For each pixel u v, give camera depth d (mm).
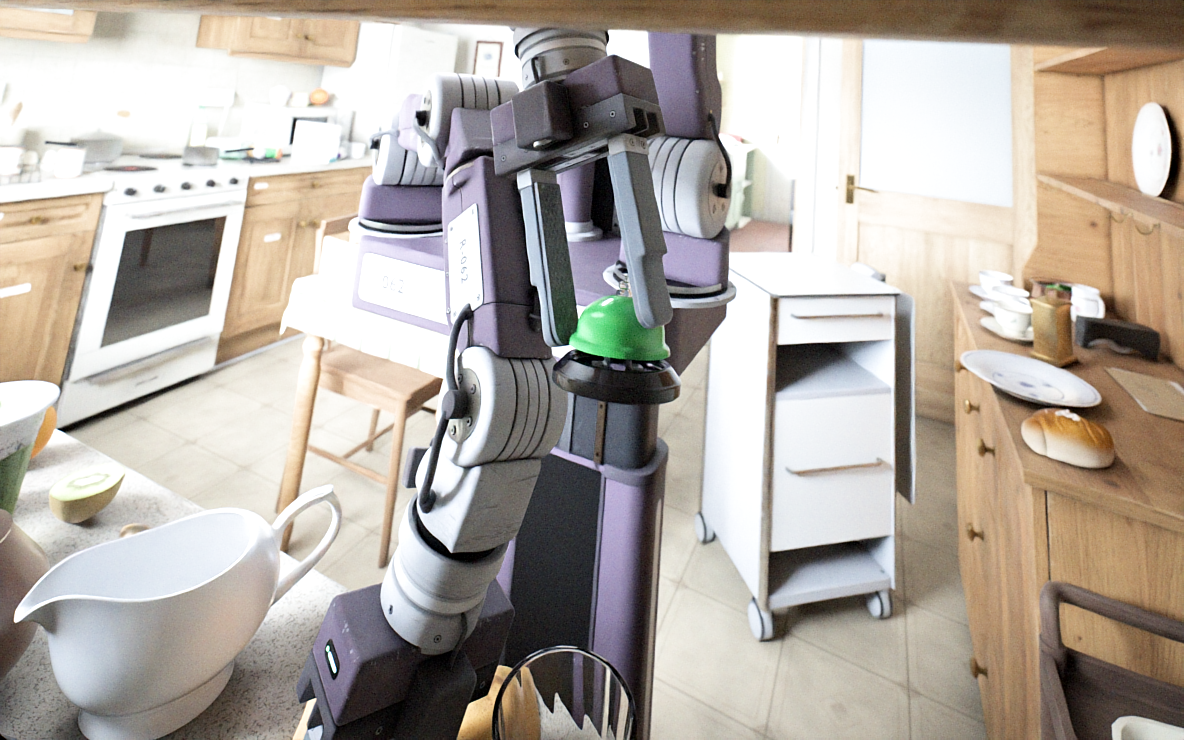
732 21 166
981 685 1461
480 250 447
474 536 365
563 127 377
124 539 501
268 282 2965
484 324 413
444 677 353
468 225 468
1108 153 1880
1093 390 1205
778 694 1501
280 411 2502
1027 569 1003
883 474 1775
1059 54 1989
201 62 3232
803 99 3533
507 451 376
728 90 7999
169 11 280
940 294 2967
